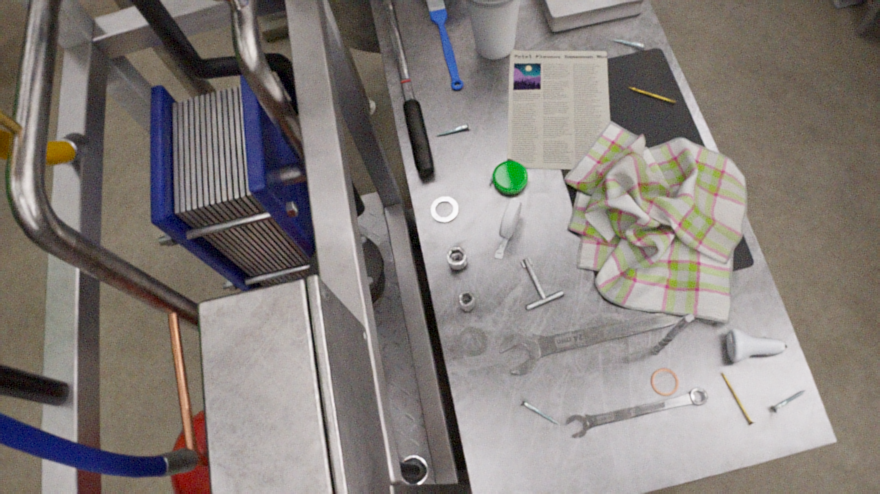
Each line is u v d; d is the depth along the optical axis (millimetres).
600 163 837
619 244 782
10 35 2380
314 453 457
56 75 2255
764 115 1833
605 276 772
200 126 1001
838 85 1842
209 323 507
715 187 804
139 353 1786
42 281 1920
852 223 1673
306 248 1095
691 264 763
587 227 796
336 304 558
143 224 1952
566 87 890
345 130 1991
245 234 1051
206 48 2202
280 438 464
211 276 1852
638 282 749
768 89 1865
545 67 909
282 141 1034
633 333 741
